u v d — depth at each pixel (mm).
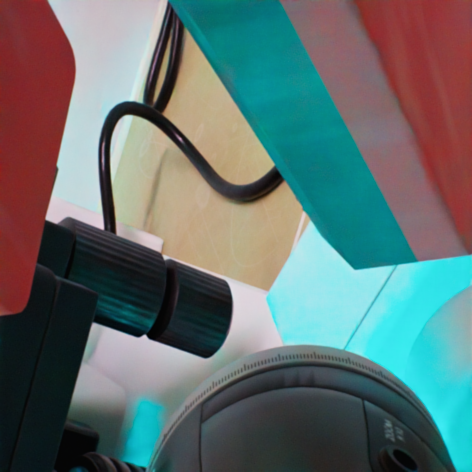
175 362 416
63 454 402
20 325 263
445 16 66
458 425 226
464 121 68
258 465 137
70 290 269
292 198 503
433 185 59
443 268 228
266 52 51
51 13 85
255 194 522
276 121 55
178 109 627
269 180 512
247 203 536
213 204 564
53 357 268
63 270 312
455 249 65
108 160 555
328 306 251
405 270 231
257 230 522
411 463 140
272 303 270
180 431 156
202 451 145
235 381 157
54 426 270
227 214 550
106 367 451
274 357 159
